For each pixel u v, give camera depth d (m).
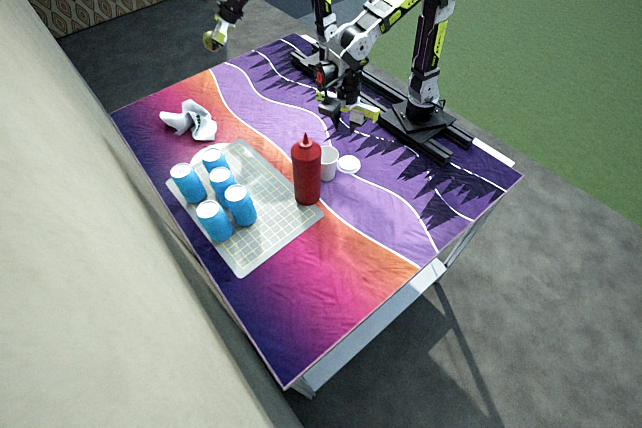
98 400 0.227
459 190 0.928
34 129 0.489
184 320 0.626
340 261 0.814
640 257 1.722
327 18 1.078
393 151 1.028
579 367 1.430
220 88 1.265
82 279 0.327
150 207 1.305
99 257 0.413
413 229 0.859
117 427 0.227
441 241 0.835
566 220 1.879
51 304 0.248
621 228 1.832
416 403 1.383
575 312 1.572
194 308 0.804
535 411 1.343
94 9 3.512
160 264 0.758
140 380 0.305
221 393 0.536
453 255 1.419
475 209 0.888
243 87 1.262
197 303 0.893
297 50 1.329
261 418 0.696
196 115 1.137
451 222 0.867
